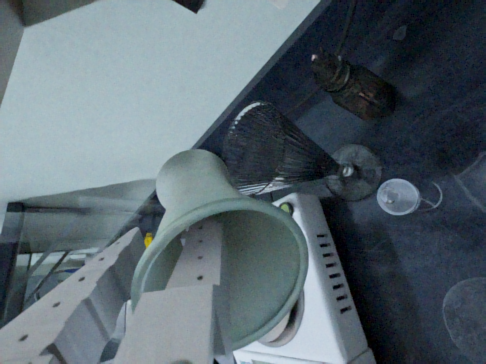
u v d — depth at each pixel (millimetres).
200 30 288
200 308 50
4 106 338
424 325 221
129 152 497
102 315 77
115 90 347
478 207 202
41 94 331
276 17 290
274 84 364
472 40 218
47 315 67
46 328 62
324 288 243
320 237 274
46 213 711
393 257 247
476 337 194
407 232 240
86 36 271
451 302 208
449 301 209
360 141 290
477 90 211
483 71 209
